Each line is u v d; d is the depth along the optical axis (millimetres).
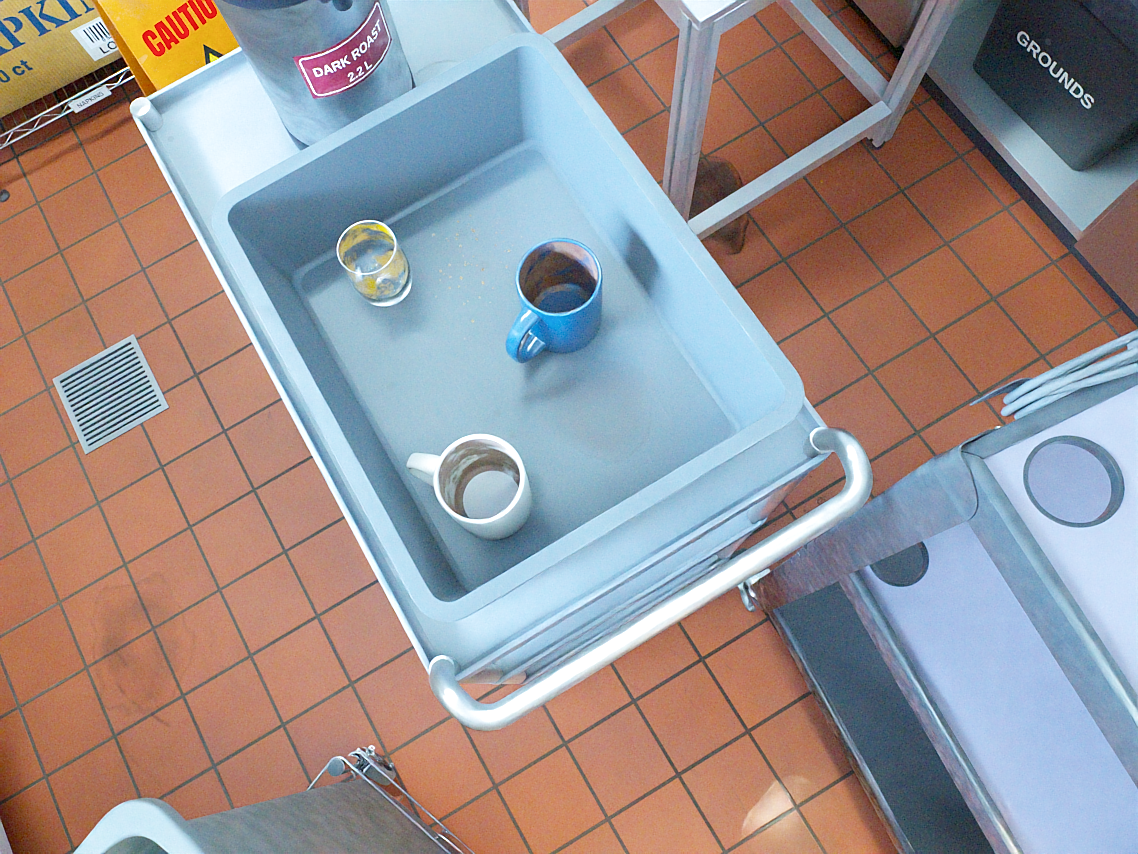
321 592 1711
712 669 1609
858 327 1768
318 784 1612
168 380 1866
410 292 923
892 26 1775
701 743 1576
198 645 1702
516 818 1567
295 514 1759
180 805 1622
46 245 1985
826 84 1929
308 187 853
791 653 1445
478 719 719
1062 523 609
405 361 902
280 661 1680
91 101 1916
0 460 1847
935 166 1852
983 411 1699
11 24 1728
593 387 877
